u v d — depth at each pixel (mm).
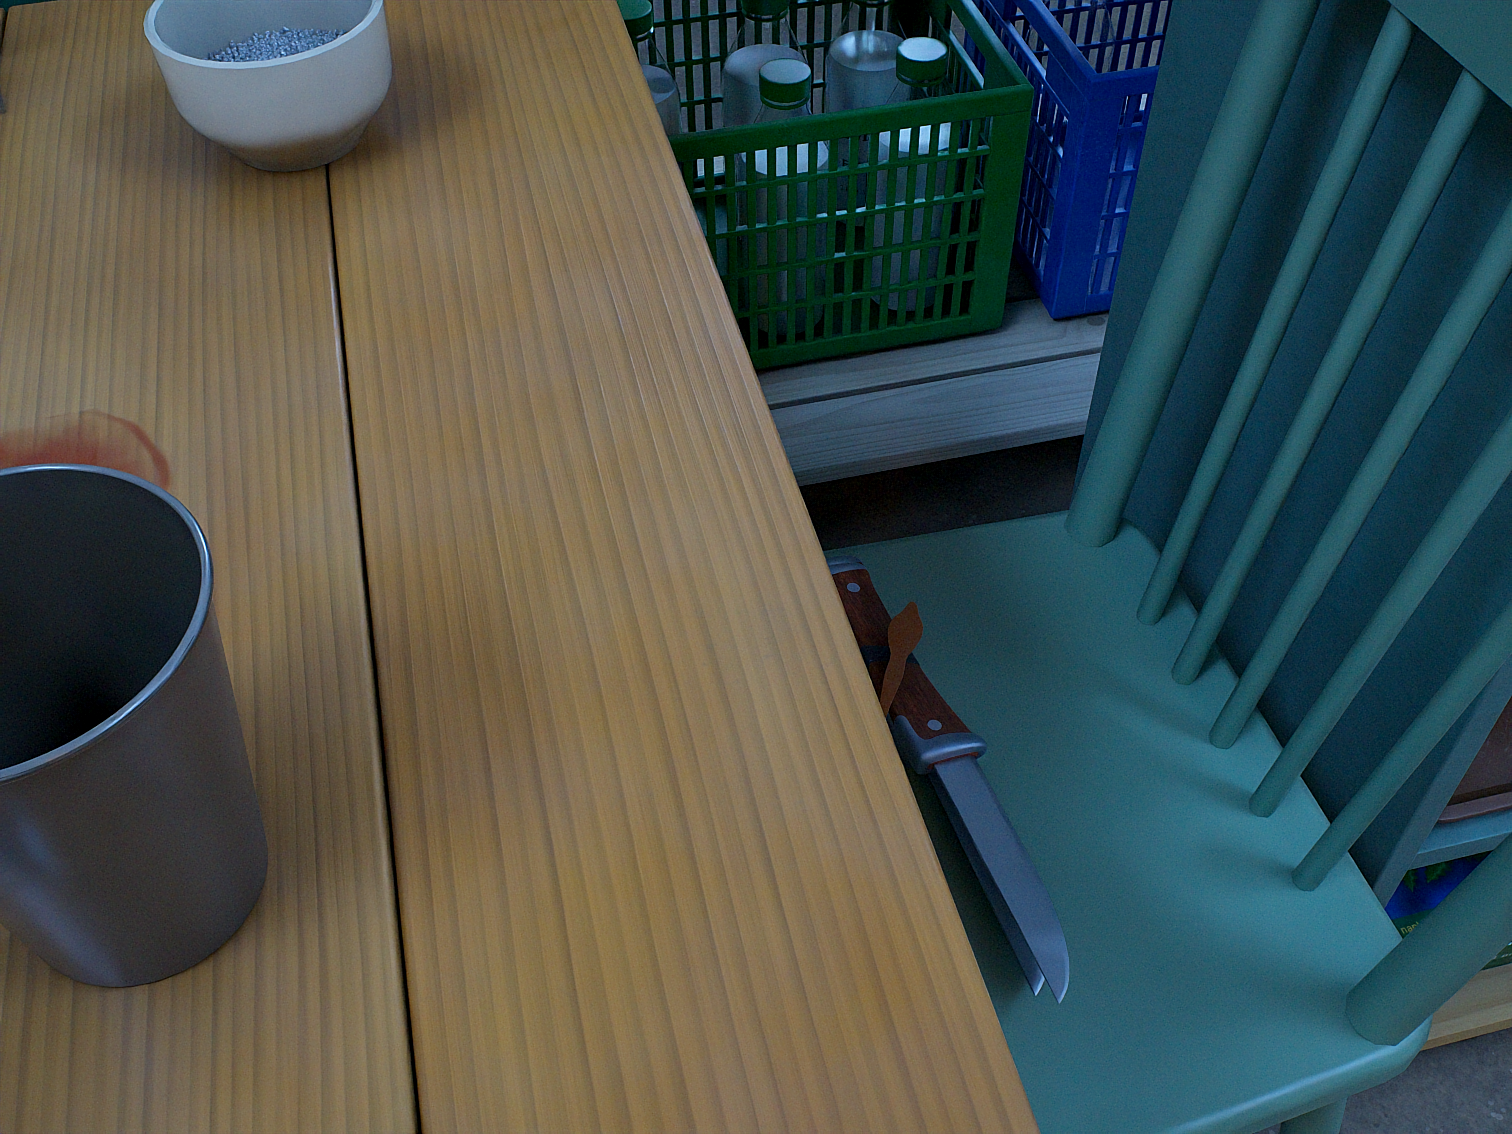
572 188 600
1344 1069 653
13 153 622
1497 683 693
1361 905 705
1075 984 680
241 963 376
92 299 556
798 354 1428
